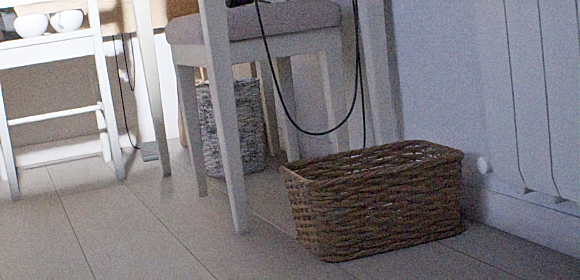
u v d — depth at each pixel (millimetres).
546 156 1130
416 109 1729
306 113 2355
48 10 2871
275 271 1433
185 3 3036
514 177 1227
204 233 1740
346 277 1355
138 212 2006
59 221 2015
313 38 1774
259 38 1734
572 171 1080
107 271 1553
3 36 2560
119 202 2146
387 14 1774
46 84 2967
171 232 1784
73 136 3022
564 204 1303
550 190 1150
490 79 1230
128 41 3050
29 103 2953
